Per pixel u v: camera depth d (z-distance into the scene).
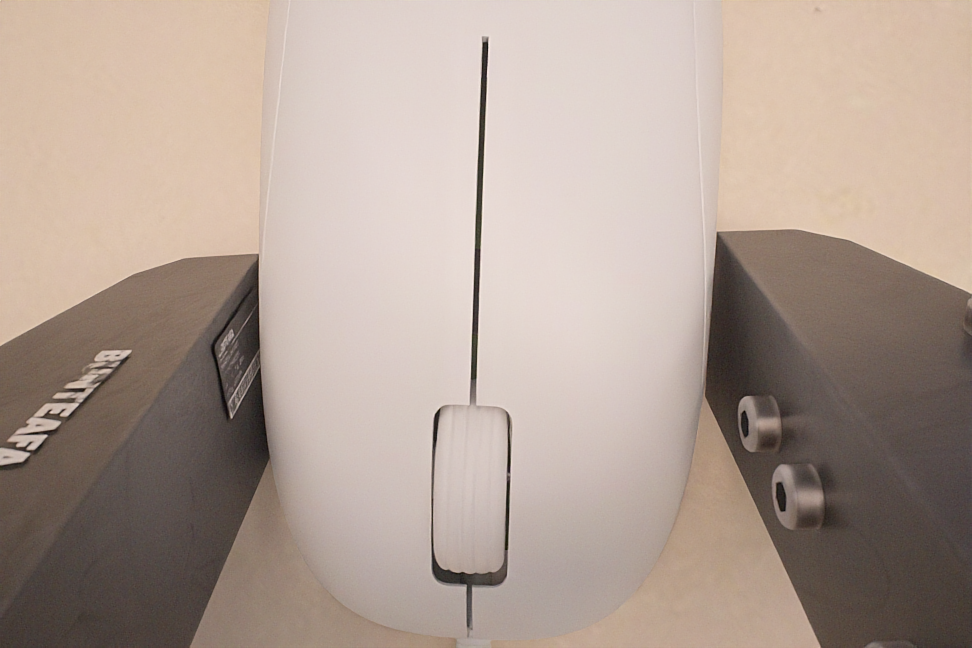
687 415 0.097
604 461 0.092
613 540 0.096
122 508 0.069
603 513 0.094
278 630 0.122
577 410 0.091
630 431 0.092
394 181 0.090
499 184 0.089
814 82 0.125
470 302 0.089
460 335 0.090
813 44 0.126
